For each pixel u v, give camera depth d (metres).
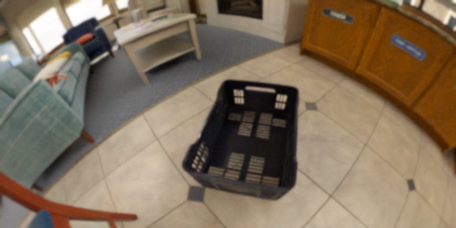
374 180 0.596
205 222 0.549
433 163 0.586
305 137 0.758
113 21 1.544
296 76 1.067
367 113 0.845
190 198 0.606
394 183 0.569
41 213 0.127
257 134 0.762
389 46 0.617
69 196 0.568
